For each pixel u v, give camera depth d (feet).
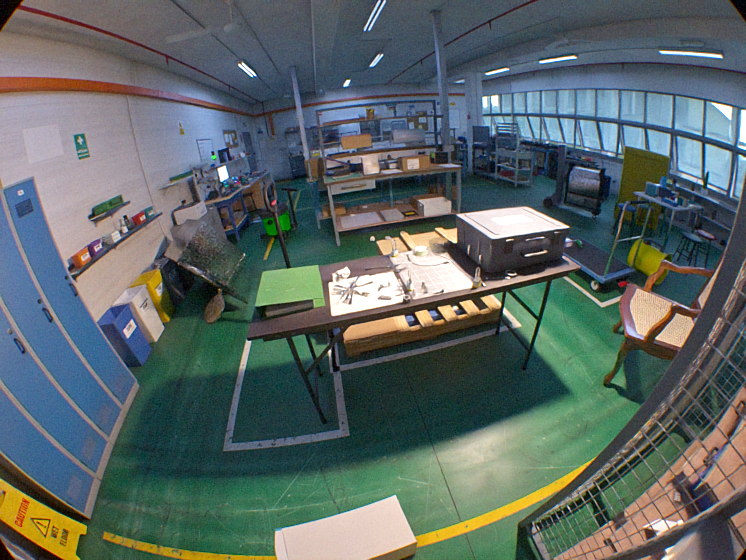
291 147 31.291
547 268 4.027
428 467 3.937
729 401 0.603
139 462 3.859
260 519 3.261
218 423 4.885
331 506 3.494
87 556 1.721
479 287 3.799
